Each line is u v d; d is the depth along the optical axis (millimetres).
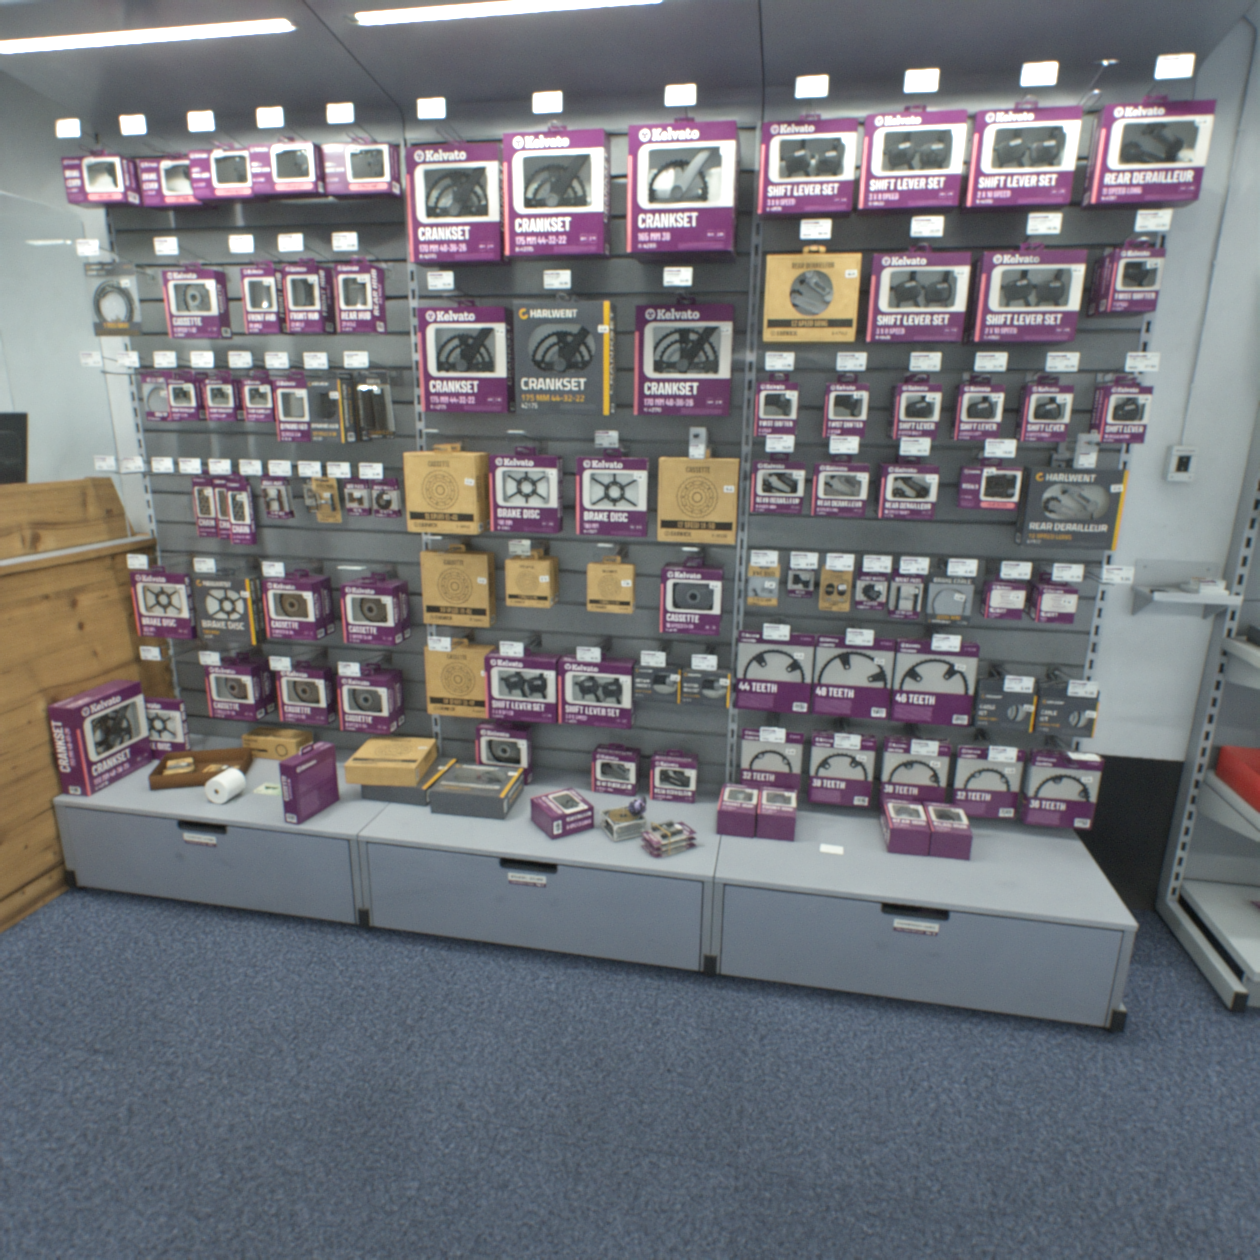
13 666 2284
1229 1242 1491
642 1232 1493
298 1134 1684
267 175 2169
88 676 2535
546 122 2192
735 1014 2042
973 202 1890
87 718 2423
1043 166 1878
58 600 2413
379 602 2484
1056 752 2243
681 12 1774
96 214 2574
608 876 2133
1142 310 1876
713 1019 2023
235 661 2694
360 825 2301
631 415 2349
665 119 2135
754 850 2200
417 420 2474
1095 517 2063
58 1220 1498
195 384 2387
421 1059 1884
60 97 2251
